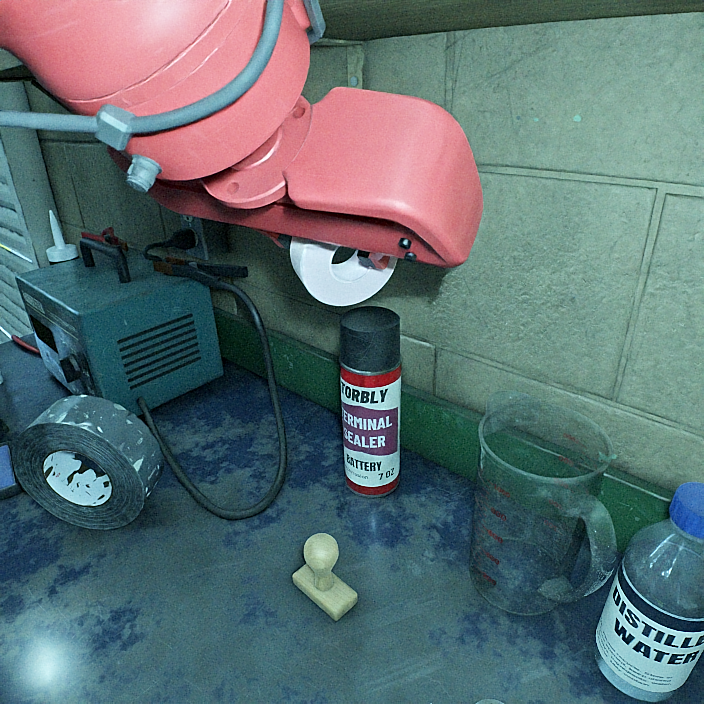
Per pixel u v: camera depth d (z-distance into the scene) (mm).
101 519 547
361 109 206
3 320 2020
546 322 491
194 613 462
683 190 375
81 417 498
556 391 512
